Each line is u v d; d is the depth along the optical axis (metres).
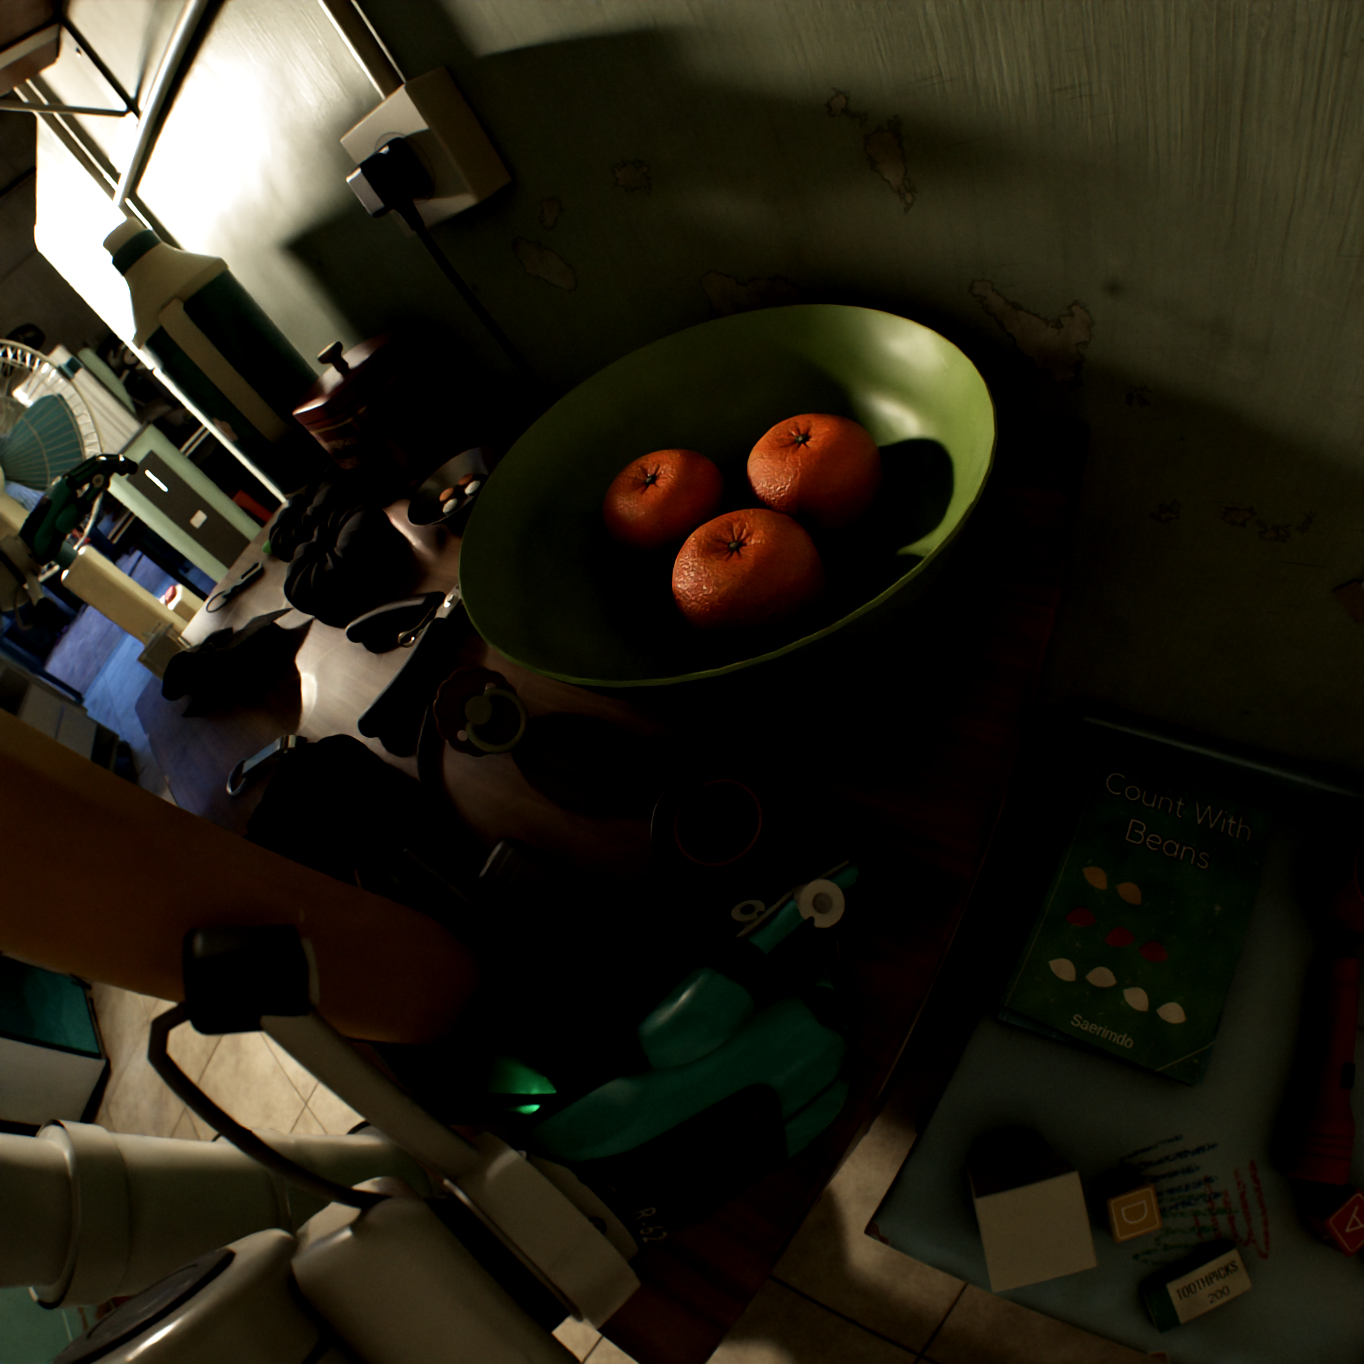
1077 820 0.426
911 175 0.206
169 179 0.392
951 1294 0.529
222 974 0.067
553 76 0.226
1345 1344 0.142
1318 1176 0.196
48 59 0.257
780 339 0.292
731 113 0.215
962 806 0.196
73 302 2.452
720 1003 0.111
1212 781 0.403
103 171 0.406
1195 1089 0.294
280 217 0.398
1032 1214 0.233
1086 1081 0.335
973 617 0.233
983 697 0.214
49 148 0.417
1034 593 0.227
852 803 0.213
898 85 0.173
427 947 0.128
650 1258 0.148
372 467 0.469
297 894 0.103
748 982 0.117
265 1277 0.055
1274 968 0.308
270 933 0.078
